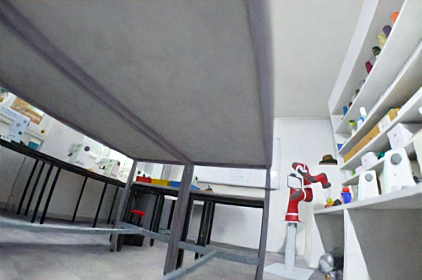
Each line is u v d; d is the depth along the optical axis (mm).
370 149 1453
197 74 511
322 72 2089
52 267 742
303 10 1422
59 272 725
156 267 1272
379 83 1330
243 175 3050
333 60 1868
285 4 1415
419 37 811
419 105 778
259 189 2881
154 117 821
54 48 427
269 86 464
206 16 333
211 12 323
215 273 1380
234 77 499
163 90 610
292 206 1817
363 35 1283
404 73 844
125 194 1566
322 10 1364
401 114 913
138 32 388
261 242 1021
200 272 1352
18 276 523
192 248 1147
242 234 2651
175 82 560
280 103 2912
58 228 715
